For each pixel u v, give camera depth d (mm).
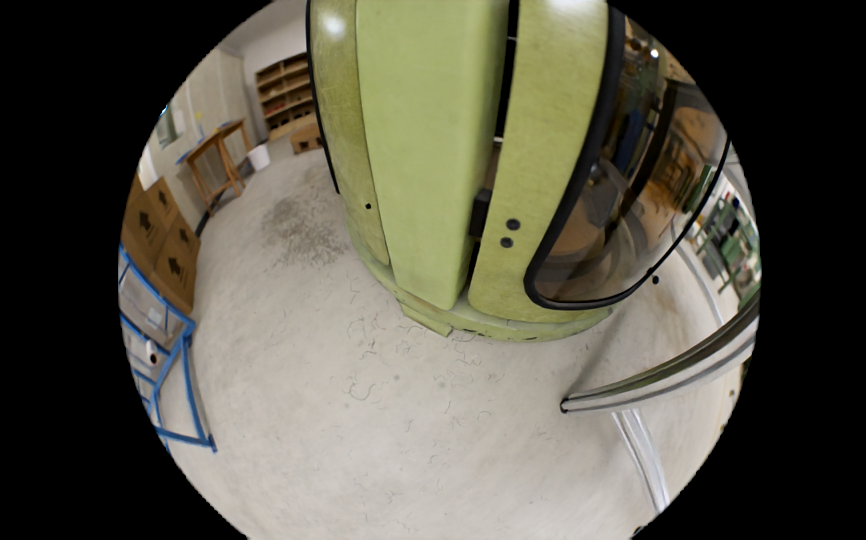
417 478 324
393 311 591
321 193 982
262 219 879
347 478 301
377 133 179
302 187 1052
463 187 192
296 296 603
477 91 113
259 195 1075
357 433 385
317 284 635
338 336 536
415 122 153
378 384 468
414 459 357
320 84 187
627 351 494
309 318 561
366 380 471
